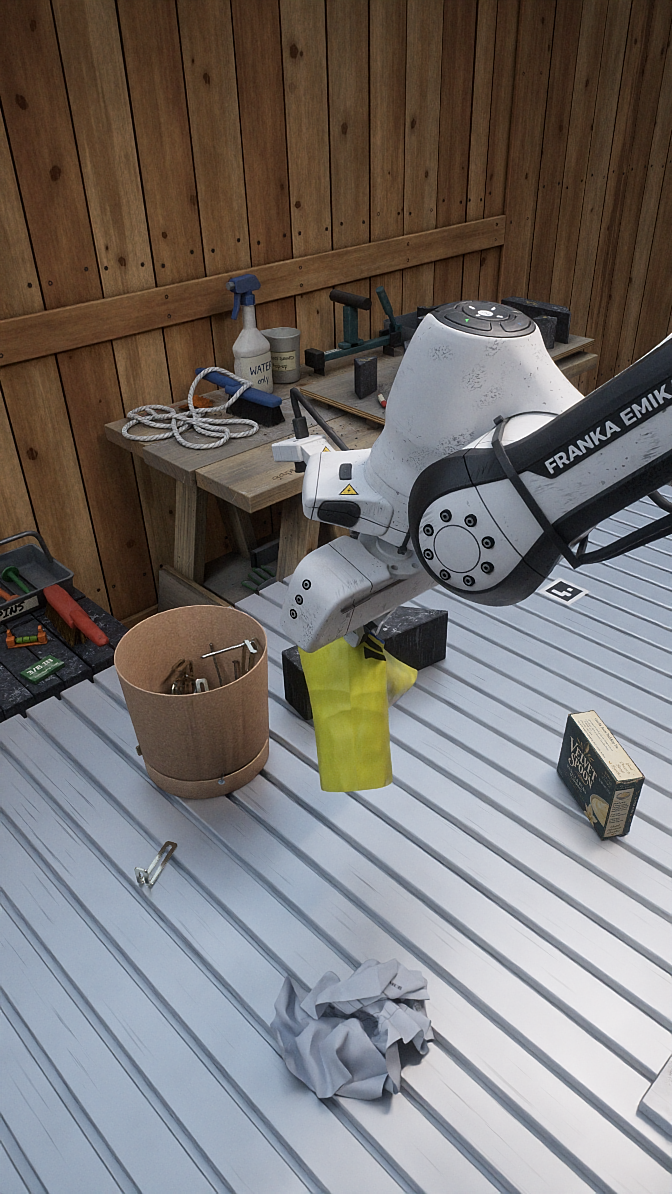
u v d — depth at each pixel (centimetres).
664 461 41.2
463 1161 63.4
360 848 89.6
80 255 177.5
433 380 54.2
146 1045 71.5
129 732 105.1
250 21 183.2
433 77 224.9
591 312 326.3
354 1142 64.7
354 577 63.5
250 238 205.1
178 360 204.7
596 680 111.5
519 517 45.9
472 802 93.8
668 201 333.3
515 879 85.0
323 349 236.3
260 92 191.6
